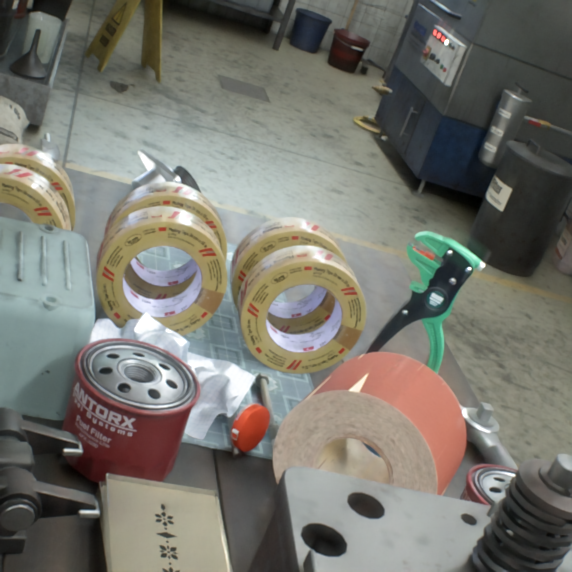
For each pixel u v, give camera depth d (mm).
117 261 929
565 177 4157
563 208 4282
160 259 1152
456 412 802
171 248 1191
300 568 356
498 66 4642
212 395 879
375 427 745
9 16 3794
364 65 7366
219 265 953
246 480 827
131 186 1329
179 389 757
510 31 4568
